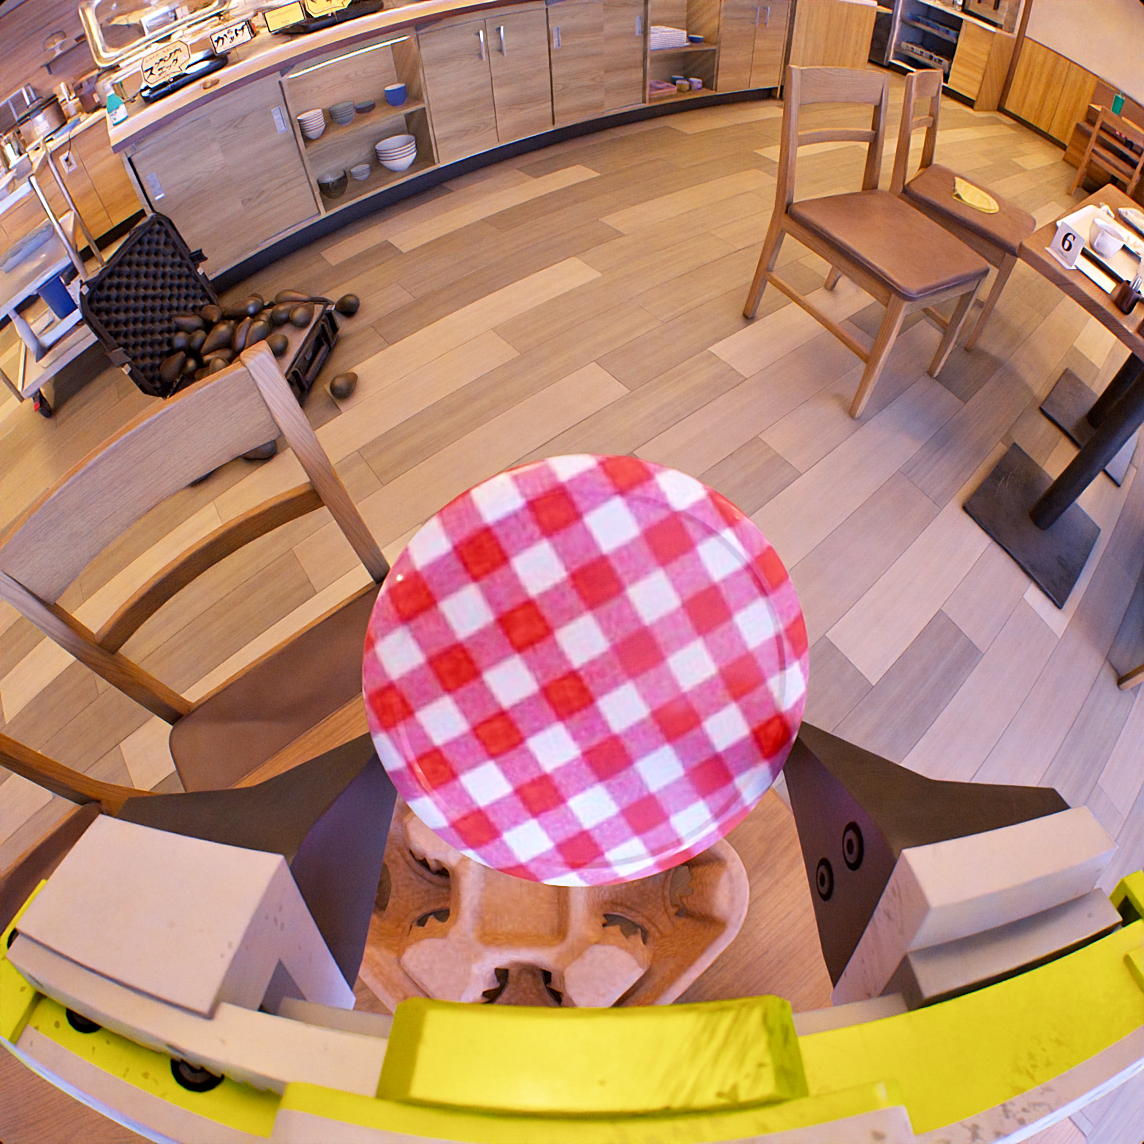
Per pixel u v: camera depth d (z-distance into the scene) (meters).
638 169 2.172
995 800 0.077
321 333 1.576
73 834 0.607
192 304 1.506
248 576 1.305
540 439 1.455
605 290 1.736
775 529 1.315
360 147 1.974
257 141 1.524
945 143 2.641
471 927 0.308
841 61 2.677
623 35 1.975
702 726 0.110
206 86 1.132
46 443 1.608
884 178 2.238
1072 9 1.936
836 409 1.485
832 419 1.468
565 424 1.475
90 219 2.133
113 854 0.065
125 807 0.078
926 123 1.358
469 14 1.549
